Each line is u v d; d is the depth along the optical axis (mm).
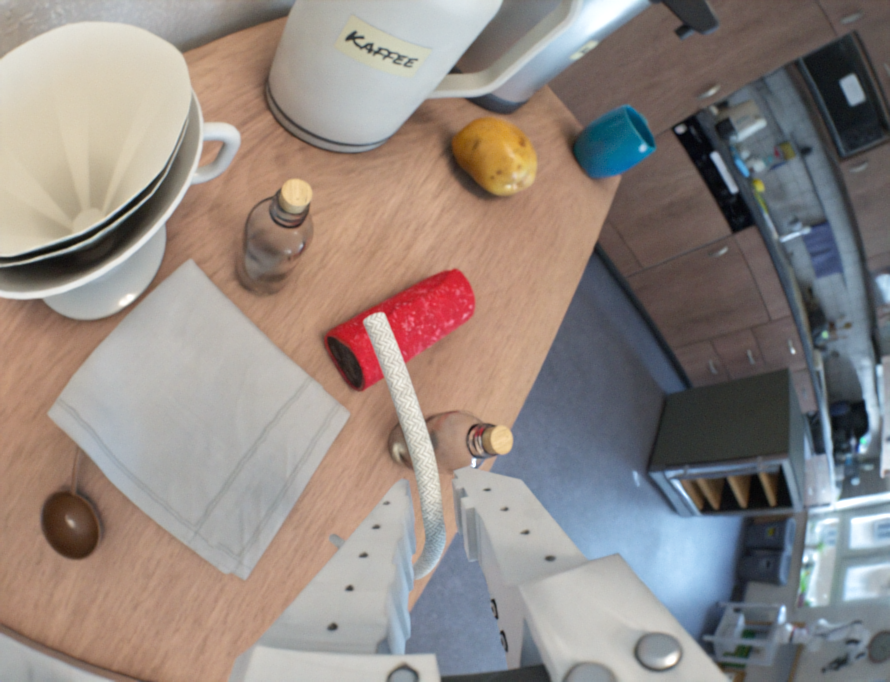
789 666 1715
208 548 183
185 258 221
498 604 70
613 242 1985
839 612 1707
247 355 230
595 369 1900
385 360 91
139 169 145
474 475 102
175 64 125
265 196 265
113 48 111
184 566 173
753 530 2870
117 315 187
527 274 407
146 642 139
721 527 2527
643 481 1946
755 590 2573
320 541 228
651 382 2216
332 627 53
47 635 97
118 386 174
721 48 1053
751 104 1268
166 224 216
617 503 1771
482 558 87
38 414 141
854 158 1112
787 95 1341
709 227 1630
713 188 1489
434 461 91
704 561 2257
